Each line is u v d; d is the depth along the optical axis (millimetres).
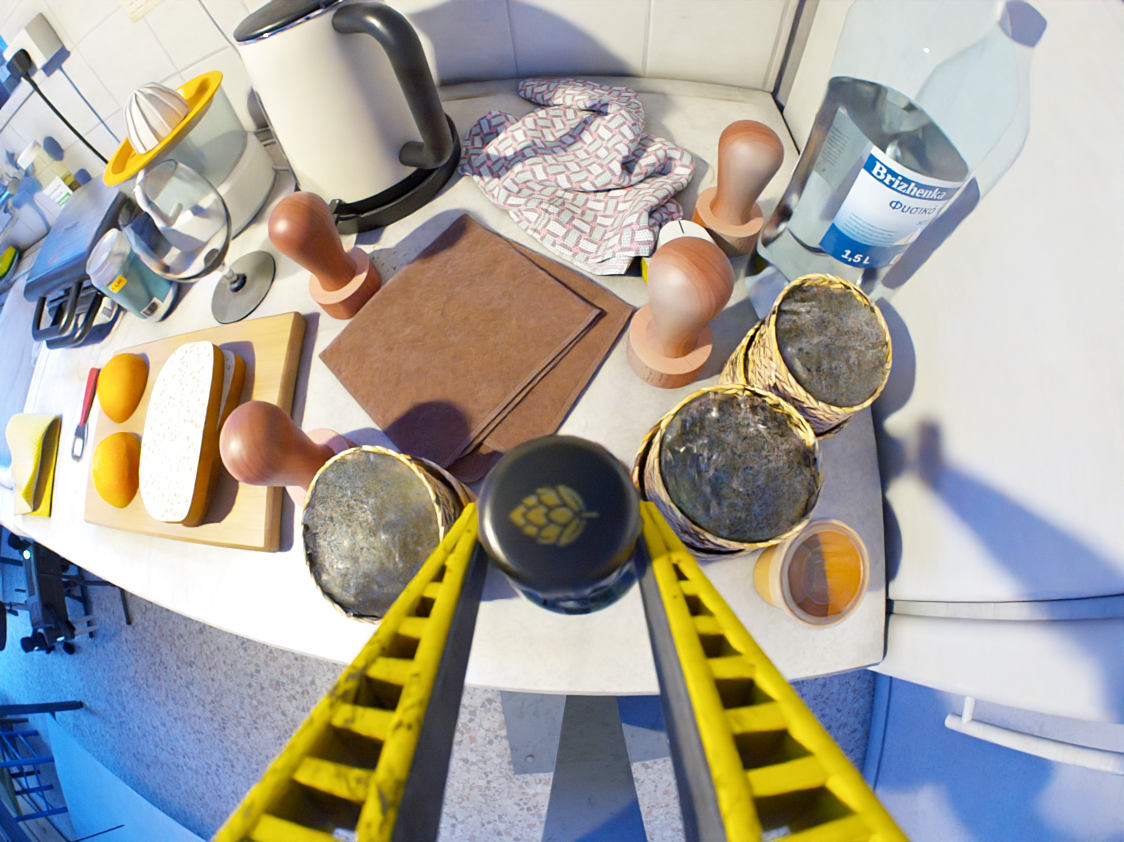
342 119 285
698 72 430
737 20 351
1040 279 138
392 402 325
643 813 894
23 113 238
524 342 332
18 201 396
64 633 735
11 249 483
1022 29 86
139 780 853
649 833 870
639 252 325
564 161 372
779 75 418
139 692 992
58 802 671
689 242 228
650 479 226
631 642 274
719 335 337
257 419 211
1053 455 135
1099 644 80
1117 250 81
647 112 424
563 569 70
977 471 197
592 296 346
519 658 274
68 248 311
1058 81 81
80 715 916
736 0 326
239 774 921
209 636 1077
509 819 904
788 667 259
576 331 333
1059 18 57
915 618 244
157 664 1035
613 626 278
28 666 955
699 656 54
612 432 318
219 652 1061
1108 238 85
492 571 293
